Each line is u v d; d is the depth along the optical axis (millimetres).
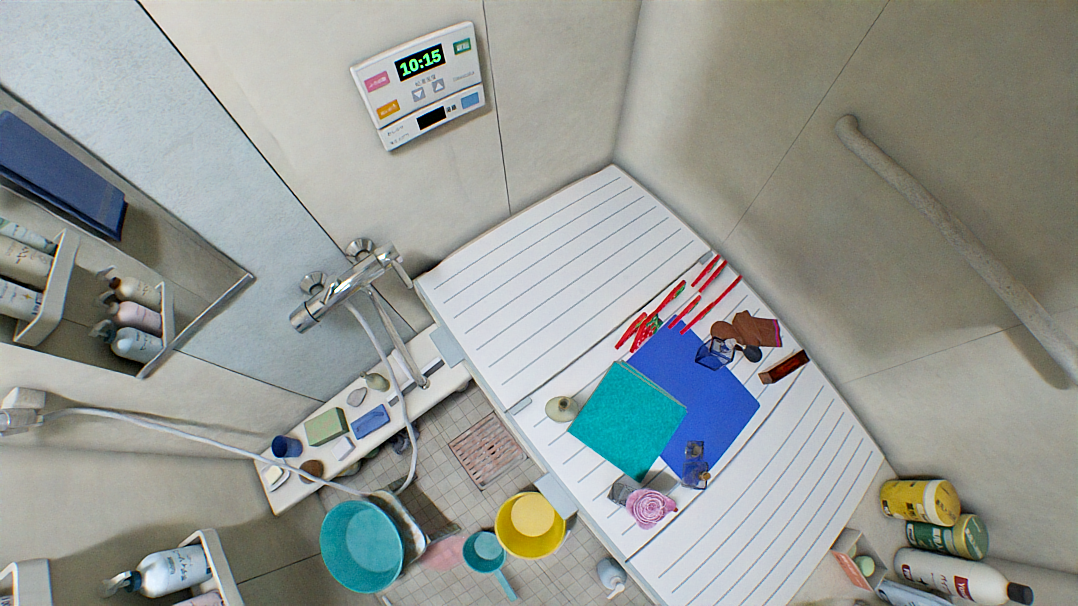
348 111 386
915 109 266
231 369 566
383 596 942
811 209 506
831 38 299
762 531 543
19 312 201
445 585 969
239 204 367
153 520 434
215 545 470
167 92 210
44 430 293
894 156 323
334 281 544
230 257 412
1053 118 152
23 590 167
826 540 517
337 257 589
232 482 718
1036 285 226
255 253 444
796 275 626
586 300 754
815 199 487
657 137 738
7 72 108
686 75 548
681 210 840
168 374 444
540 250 808
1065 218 177
